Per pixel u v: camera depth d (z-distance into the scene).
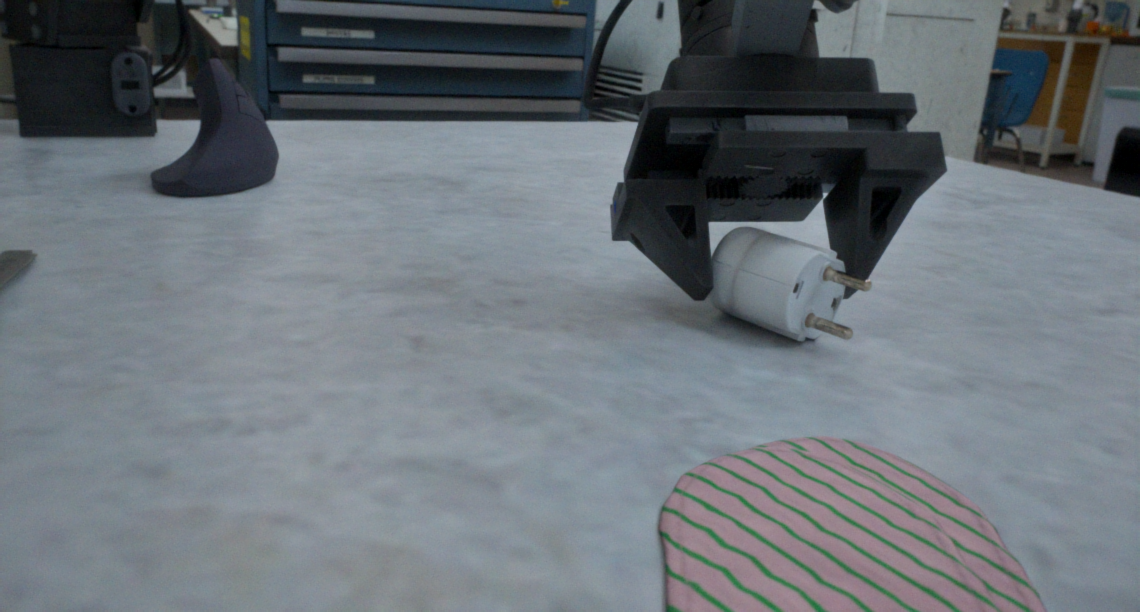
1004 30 6.447
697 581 0.196
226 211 0.507
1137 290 0.458
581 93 1.746
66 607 0.181
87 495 0.220
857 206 0.353
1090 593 0.205
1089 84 6.516
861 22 1.781
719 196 0.386
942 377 0.328
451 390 0.292
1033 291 0.445
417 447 0.254
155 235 0.450
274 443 0.251
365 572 0.197
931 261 0.491
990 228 0.582
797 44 0.361
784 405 0.296
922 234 0.554
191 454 0.242
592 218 0.544
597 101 0.401
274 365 0.303
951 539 0.217
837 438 0.269
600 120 2.092
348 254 0.438
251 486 0.229
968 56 1.906
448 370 0.308
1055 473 0.261
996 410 0.302
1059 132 6.496
